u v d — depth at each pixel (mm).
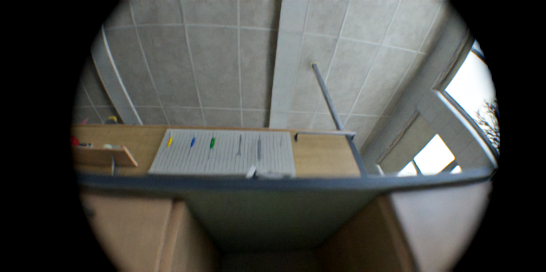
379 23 2125
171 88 2541
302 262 865
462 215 422
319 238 752
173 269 313
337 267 663
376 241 455
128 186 348
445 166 2347
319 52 2366
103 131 1239
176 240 340
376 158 3751
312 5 1948
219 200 408
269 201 433
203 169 1125
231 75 2498
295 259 871
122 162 1053
